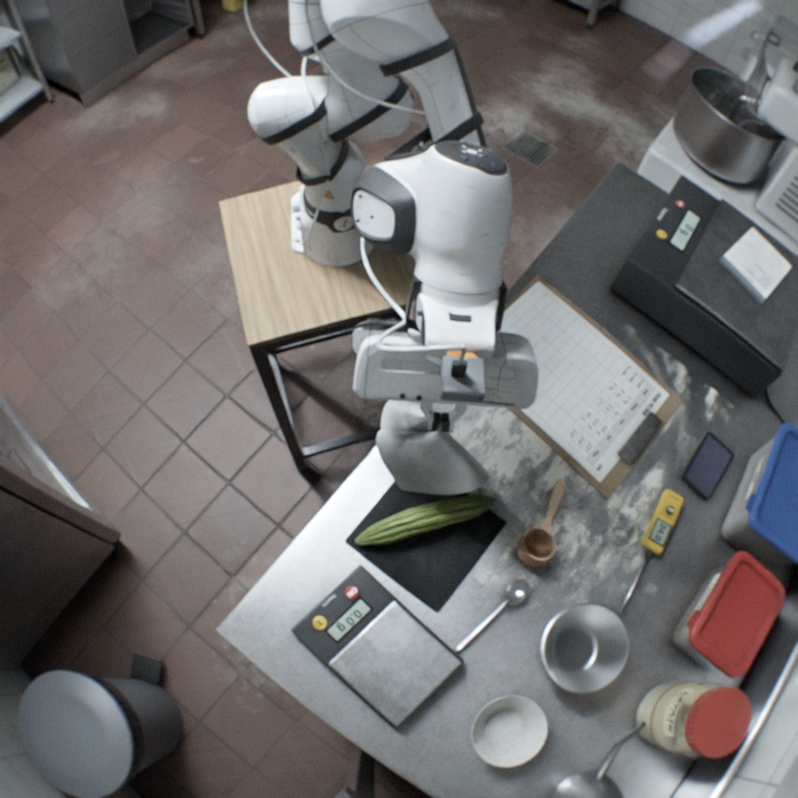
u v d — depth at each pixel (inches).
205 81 99.58
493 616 28.99
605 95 100.94
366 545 30.76
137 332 76.14
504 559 30.61
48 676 41.16
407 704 26.35
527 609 29.54
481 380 19.12
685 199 36.79
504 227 20.23
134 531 65.36
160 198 86.22
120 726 39.99
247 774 54.63
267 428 71.14
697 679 27.66
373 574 30.19
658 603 29.56
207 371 73.99
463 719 27.15
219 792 53.41
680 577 30.14
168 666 59.19
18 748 41.03
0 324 76.65
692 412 34.30
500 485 32.26
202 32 105.22
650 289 34.76
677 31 113.97
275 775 54.71
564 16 115.08
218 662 59.77
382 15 18.60
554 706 27.38
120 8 83.49
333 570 30.22
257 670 59.69
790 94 49.31
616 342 35.94
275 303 41.92
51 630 59.69
